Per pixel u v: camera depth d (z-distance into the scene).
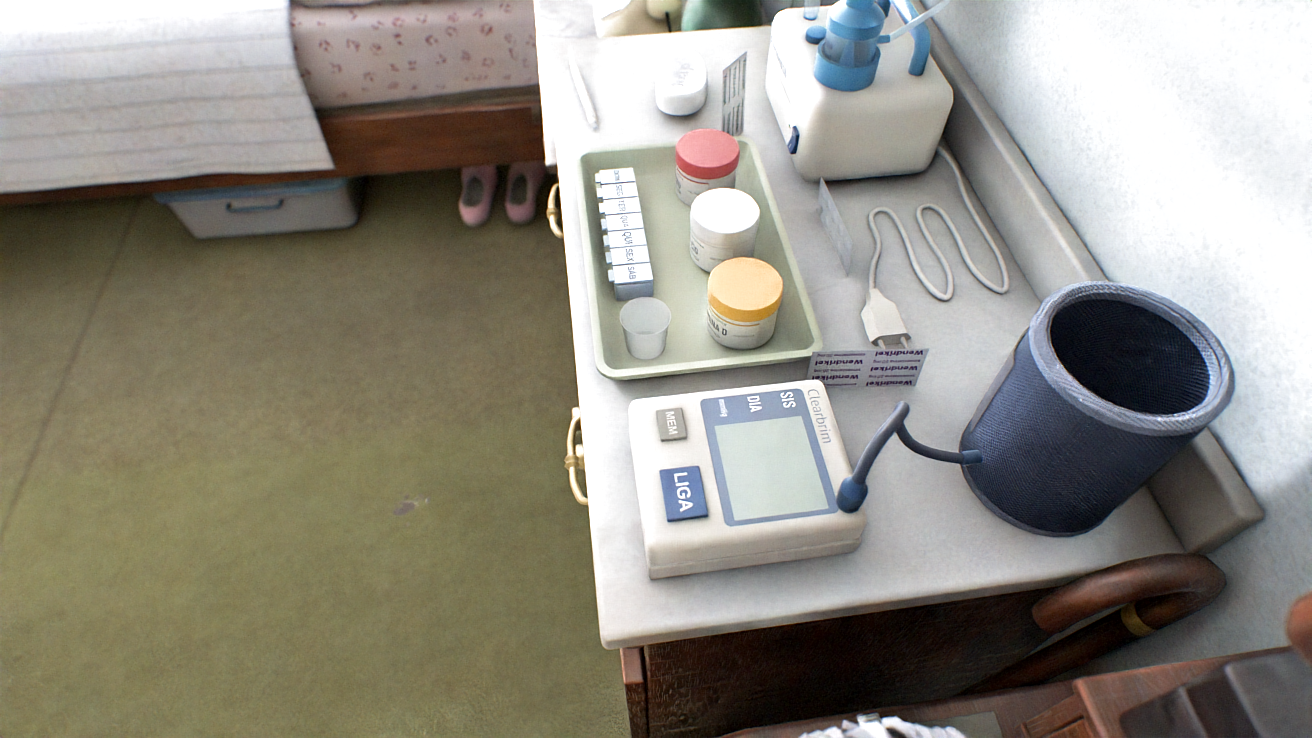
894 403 0.580
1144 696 0.408
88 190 1.622
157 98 1.447
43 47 1.378
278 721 1.202
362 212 1.919
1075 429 0.429
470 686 1.236
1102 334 0.491
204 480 1.459
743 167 0.735
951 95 0.667
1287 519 0.453
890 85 0.662
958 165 0.753
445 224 1.894
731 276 0.583
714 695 0.690
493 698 1.225
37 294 1.744
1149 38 0.518
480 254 1.832
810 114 0.666
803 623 0.552
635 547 0.508
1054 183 0.638
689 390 0.586
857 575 0.498
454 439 1.518
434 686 1.235
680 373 0.587
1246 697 0.311
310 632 1.286
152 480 1.458
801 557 0.494
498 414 1.554
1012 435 0.474
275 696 1.225
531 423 1.542
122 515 1.414
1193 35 0.482
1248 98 0.448
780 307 0.632
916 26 0.654
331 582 1.339
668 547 0.455
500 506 1.430
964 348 0.613
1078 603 0.485
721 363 0.571
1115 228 0.571
